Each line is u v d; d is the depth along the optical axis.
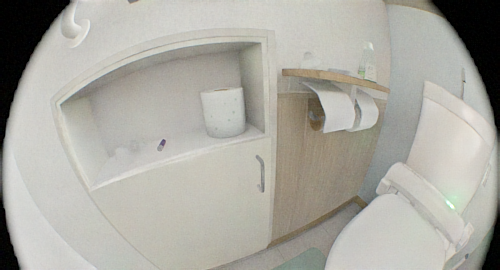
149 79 0.310
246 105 0.436
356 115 0.354
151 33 0.161
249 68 0.340
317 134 0.453
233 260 0.698
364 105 0.334
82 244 0.296
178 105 0.388
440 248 0.159
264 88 0.314
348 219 0.835
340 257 0.276
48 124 0.111
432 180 0.293
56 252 0.168
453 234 0.144
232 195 0.425
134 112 0.338
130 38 0.146
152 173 0.297
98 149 0.299
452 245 0.131
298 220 0.708
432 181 0.294
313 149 0.481
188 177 0.341
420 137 0.318
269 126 0.370
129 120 0.342
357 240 0.298
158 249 0.429
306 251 0.706
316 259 0.661
